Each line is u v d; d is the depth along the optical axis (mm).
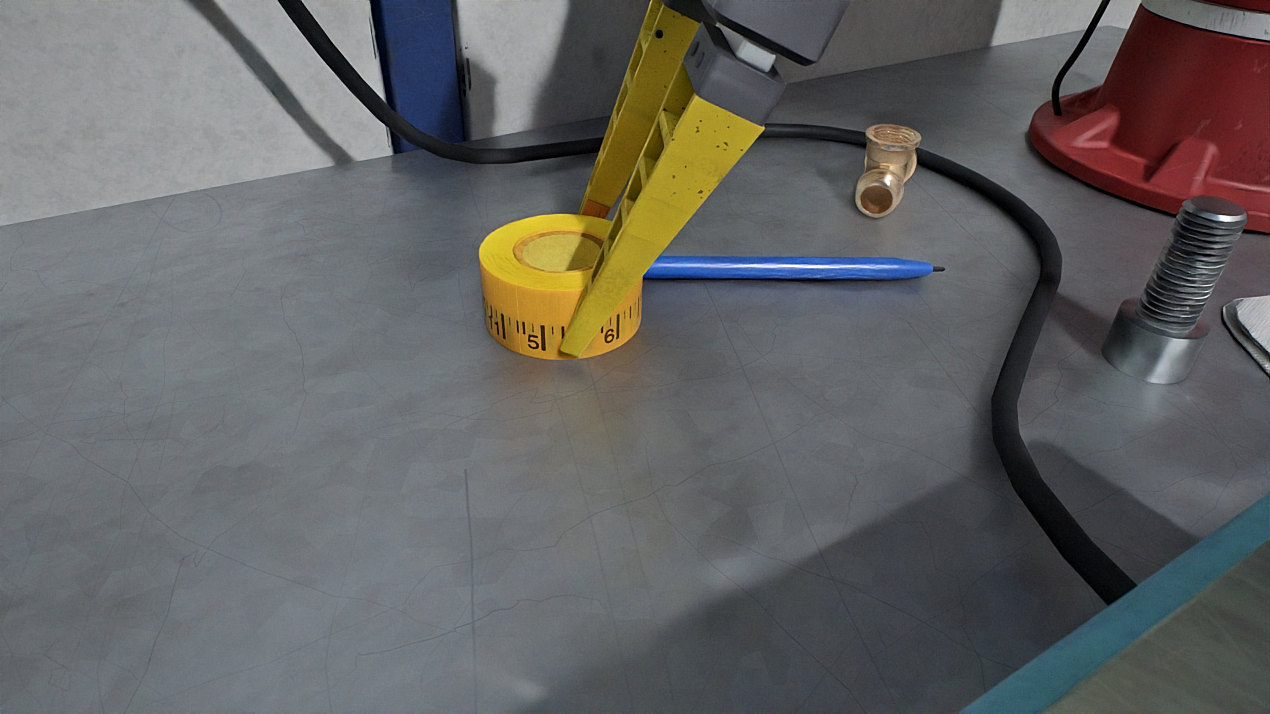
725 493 252
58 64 371
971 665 204
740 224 406
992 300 351
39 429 269
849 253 384
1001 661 206
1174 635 104
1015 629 213
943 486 257
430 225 398
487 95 488
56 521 236
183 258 365
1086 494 255
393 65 449
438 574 224
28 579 219
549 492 251
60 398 282
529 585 222
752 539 237
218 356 305
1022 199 439
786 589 222
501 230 328
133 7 375
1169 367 300
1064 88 606
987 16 687
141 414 276
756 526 241
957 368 309
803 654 206
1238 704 96
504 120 502
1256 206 410
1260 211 405
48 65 370
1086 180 454
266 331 319
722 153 228
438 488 251
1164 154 444
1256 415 290
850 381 301
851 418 283
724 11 203
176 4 383
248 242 379
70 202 401
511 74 489
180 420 274
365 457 262
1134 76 456
